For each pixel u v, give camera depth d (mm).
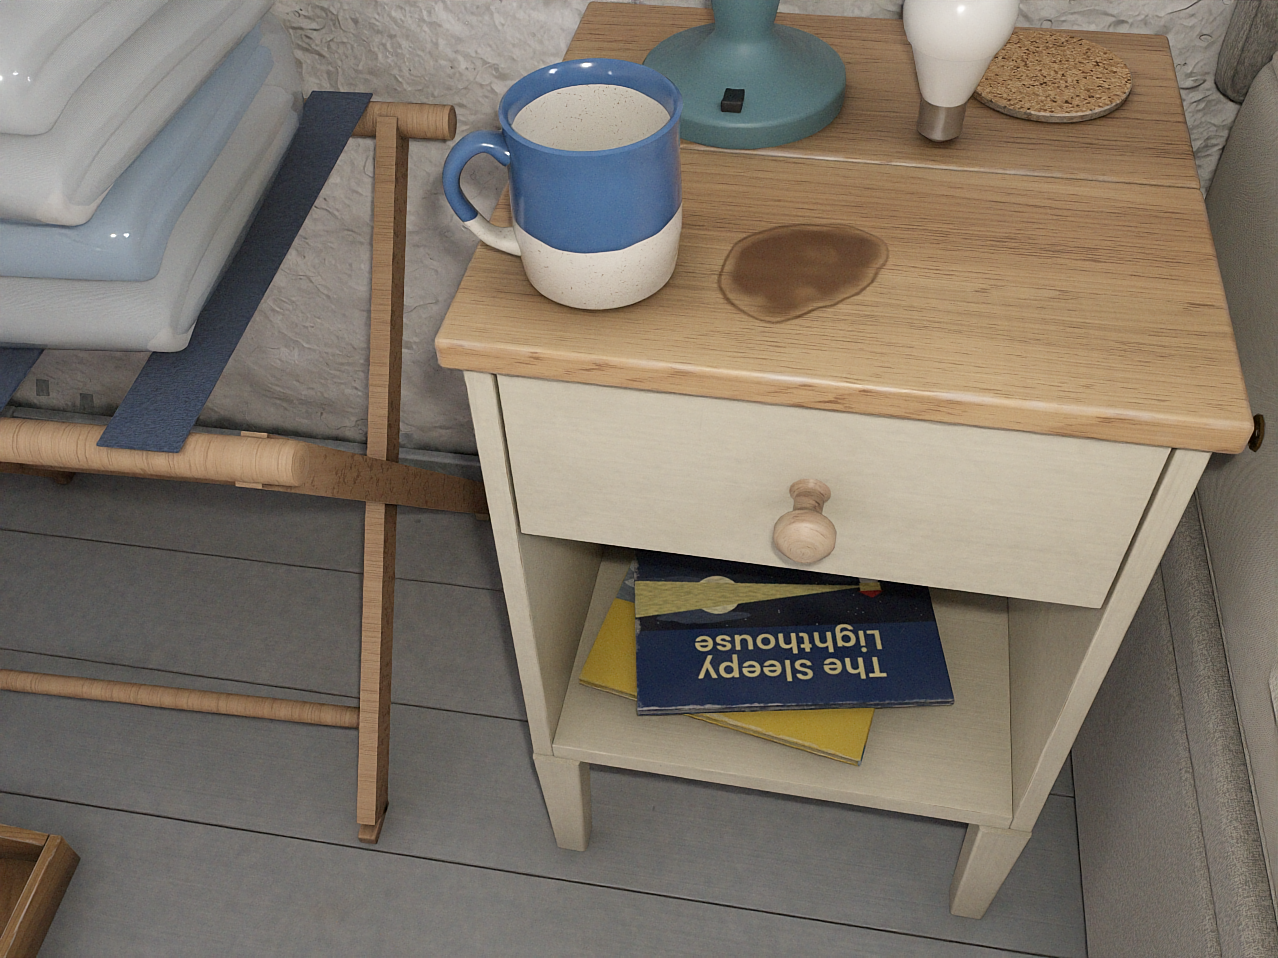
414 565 1225
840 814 1024
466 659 1144
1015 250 610
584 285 571
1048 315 575
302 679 1135
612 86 577
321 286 1145
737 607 918
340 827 1031
